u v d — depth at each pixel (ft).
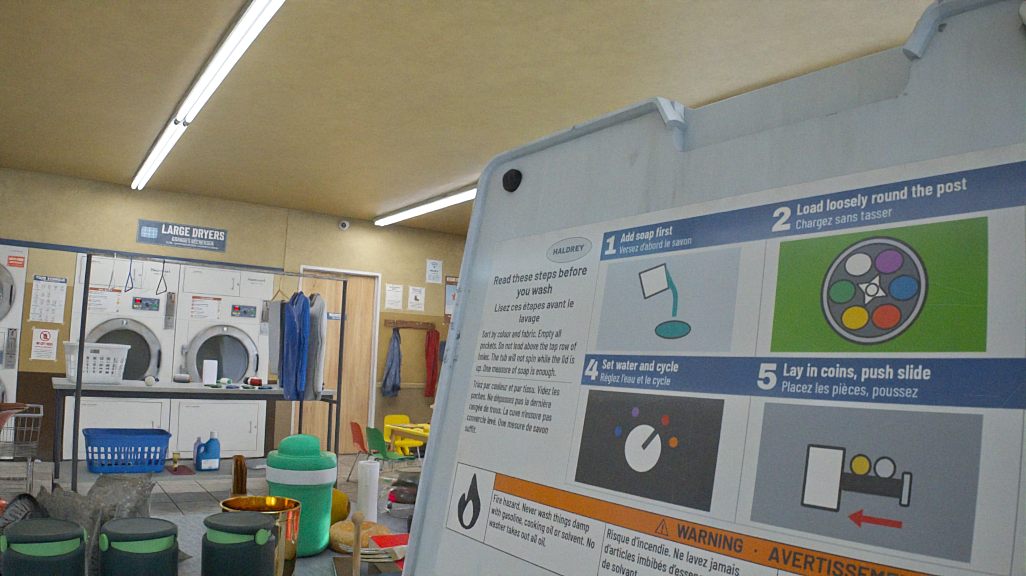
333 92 13.130
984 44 0.704
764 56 10.747
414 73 12.138
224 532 1.707
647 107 1.140
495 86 12.630
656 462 0.940
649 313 1.029
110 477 2.410
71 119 14.728
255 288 23.323
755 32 9.958
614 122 1.211
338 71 12.109
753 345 0.866
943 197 0.708
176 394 14.939
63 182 19.960
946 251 0.692
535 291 1.274
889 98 0.817
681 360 0.955
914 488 0.654
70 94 13.167
